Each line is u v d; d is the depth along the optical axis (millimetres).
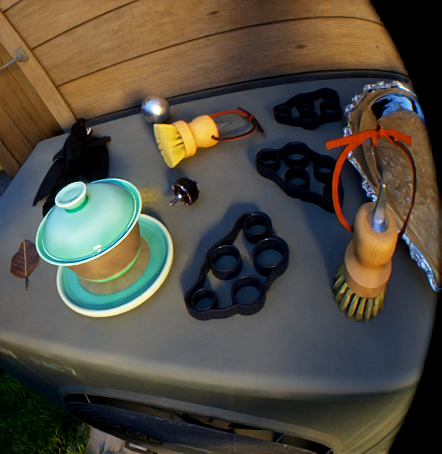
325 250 160
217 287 215
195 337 202
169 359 205
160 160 361
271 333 162
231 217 244
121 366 231
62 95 797
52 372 378
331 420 136
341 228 155
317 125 214
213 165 297
